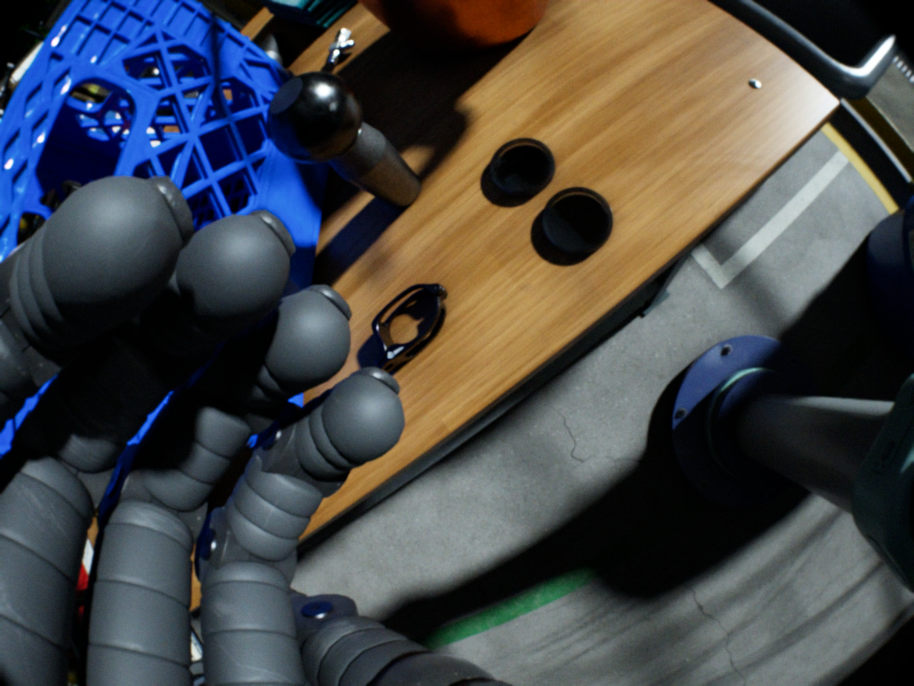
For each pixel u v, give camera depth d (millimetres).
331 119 171
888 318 611
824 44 402
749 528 834
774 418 570
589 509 1024
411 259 288
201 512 54
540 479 1082
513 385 257
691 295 939
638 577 951
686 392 897
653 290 769
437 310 260
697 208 211
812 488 412
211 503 380
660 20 211
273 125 170
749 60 184
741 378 770
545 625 1044
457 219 275
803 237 792
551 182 249
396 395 62
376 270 299
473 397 265
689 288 941
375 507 1287
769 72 178
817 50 239
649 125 222
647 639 916
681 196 215
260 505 58
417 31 235
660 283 760
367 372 62
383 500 1276
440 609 1181
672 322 959
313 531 324
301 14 335
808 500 762
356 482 299
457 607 1158
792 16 420
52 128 212
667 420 955
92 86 1291
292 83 163
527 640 1061
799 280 803
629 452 991
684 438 893
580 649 993
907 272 479
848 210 712
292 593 76
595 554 1007
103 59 106
